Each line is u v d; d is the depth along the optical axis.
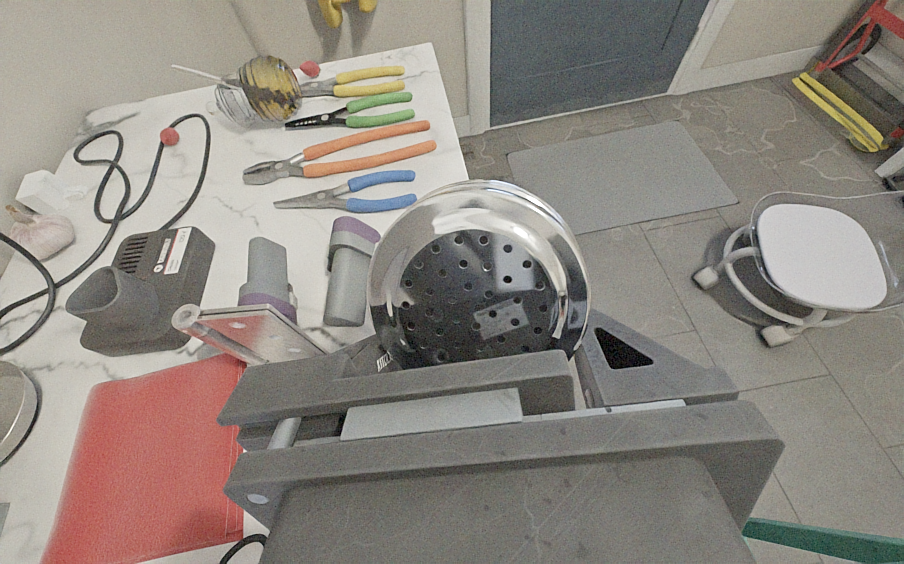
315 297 0.373
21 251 0.381
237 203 0.450
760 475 0.066
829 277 1.014
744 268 1.293
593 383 0.107
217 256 0.412
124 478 0.301
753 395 1.094
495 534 0.061
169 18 0.842
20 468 0.319
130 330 0.337
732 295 1.249
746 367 1.133
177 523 0.279
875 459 0.988
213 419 0.315
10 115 0.473
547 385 0.080
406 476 0.071
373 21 1.292
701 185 1.476
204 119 0.531
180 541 0.273
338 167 0.447
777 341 1.109
